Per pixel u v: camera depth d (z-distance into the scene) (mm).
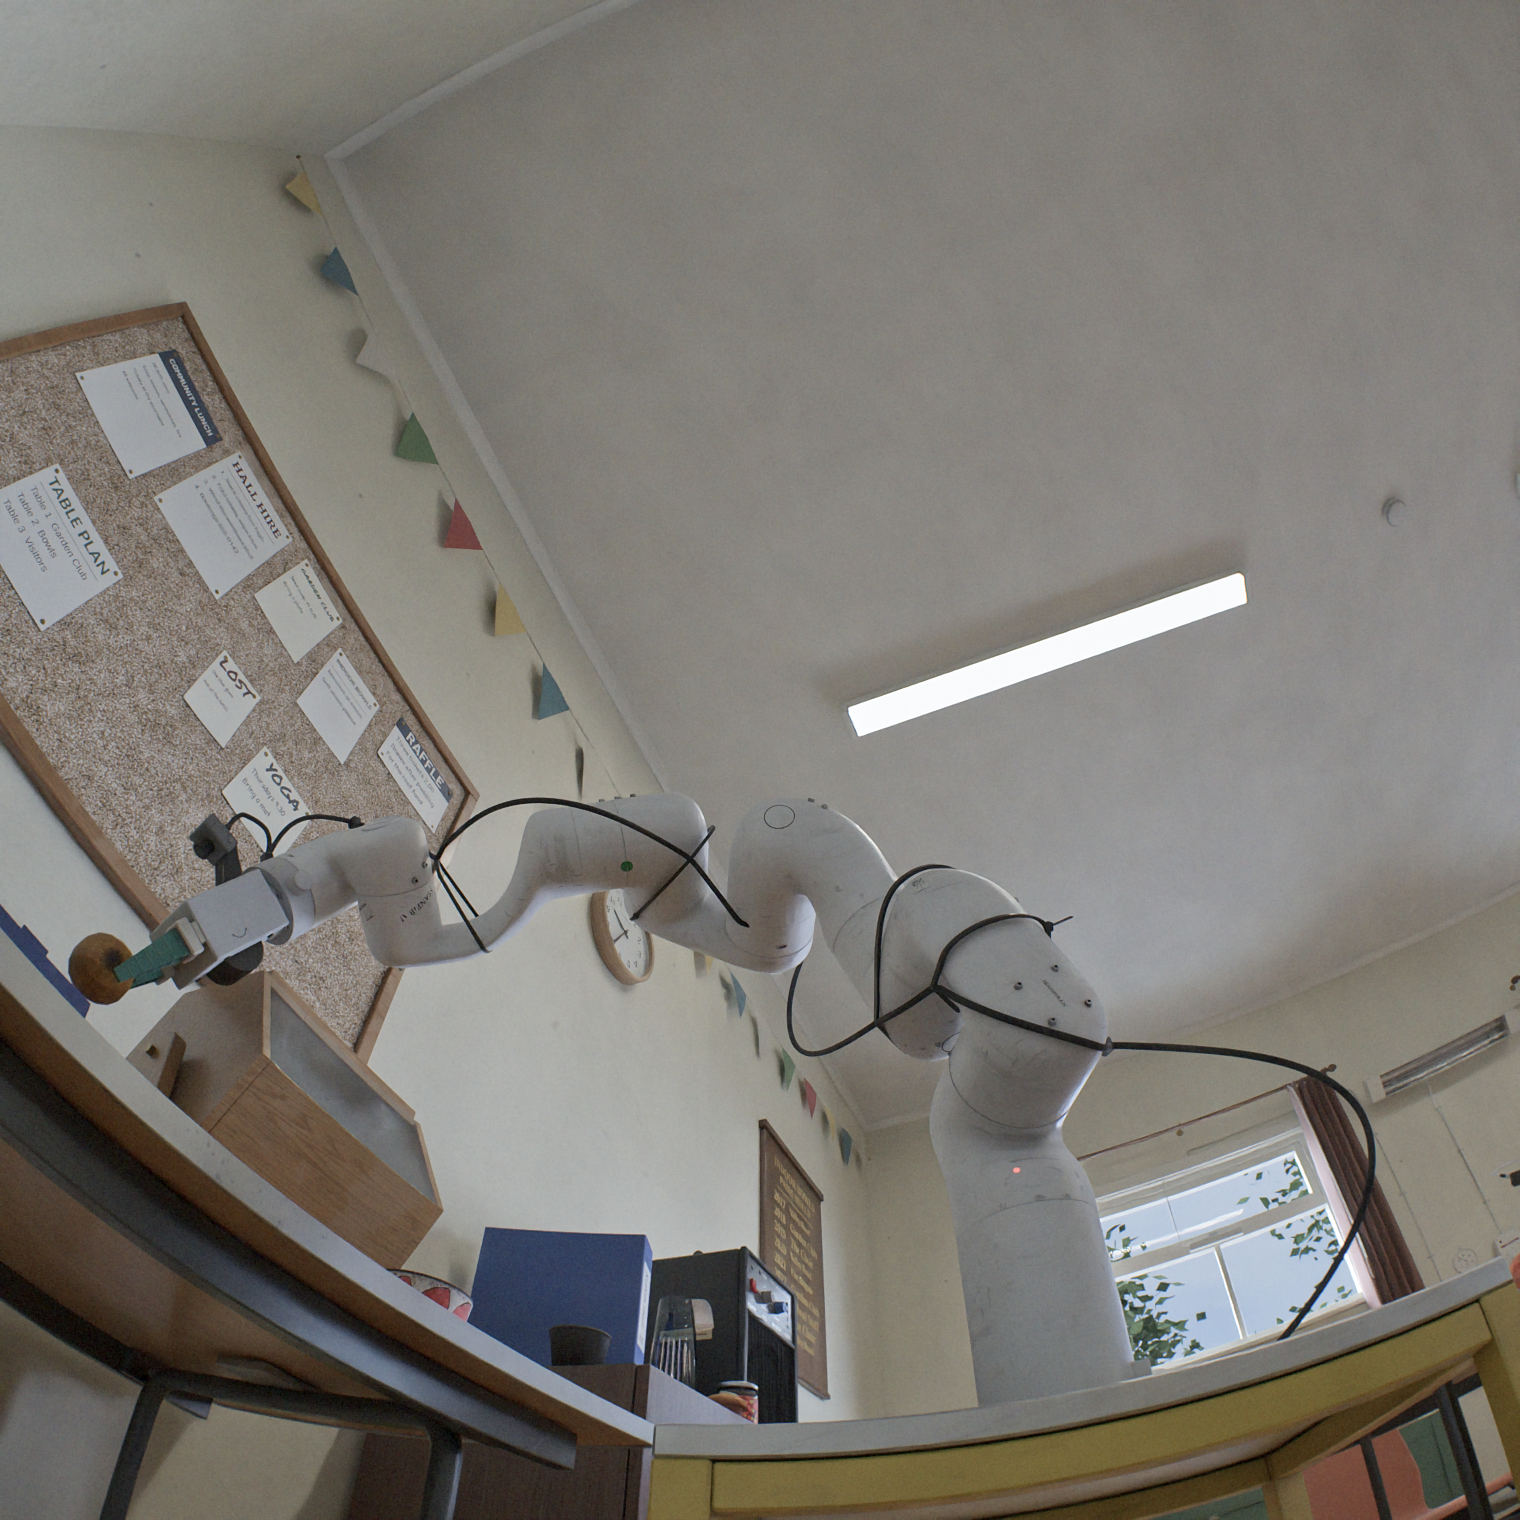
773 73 1935
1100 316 2281
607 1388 876
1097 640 2800
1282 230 2048
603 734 2838
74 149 1030
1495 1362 214
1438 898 3556
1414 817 3273
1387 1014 3468
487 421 2526
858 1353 3027
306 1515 743
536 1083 1748
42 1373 552
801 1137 3359
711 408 2503
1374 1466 928
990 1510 395
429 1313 434
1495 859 3416
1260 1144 3327
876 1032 4004
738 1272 1510
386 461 1986
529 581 2650
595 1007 2132
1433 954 3558
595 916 2284
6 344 870
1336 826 3304
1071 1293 404
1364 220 1975
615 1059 2128
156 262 1256
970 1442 262
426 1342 450
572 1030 1979
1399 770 3134
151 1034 689
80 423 1022
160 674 1106
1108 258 2178
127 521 1098
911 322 2336
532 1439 509
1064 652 2830
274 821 1263
